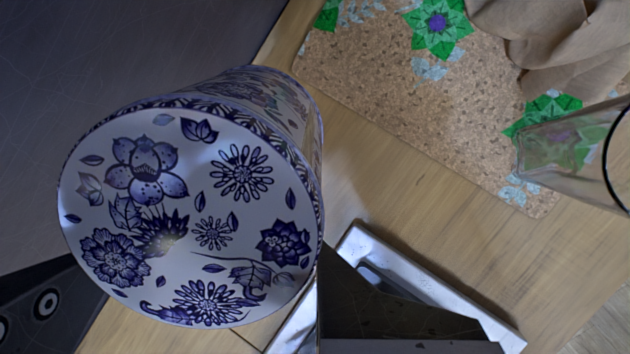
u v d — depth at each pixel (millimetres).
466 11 294
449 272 319
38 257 233
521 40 264
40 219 212
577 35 206
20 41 140
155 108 82
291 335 329
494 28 260
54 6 143
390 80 308
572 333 308
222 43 268
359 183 324
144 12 184
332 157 325
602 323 1297
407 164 315
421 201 317
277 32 322
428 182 314
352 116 319
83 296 105
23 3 133
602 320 1296
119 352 380
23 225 203
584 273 302
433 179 313
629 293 1274
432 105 305
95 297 111
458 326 75
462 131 303
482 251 313
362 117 317
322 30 313
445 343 68
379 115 312
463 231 314
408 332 73
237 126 83
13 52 140
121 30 178
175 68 236
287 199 90
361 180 323
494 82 296
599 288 301
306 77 319
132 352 378
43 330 90
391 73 307
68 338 99
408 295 297
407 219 320
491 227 310
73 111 183
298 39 319
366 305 82
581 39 208
